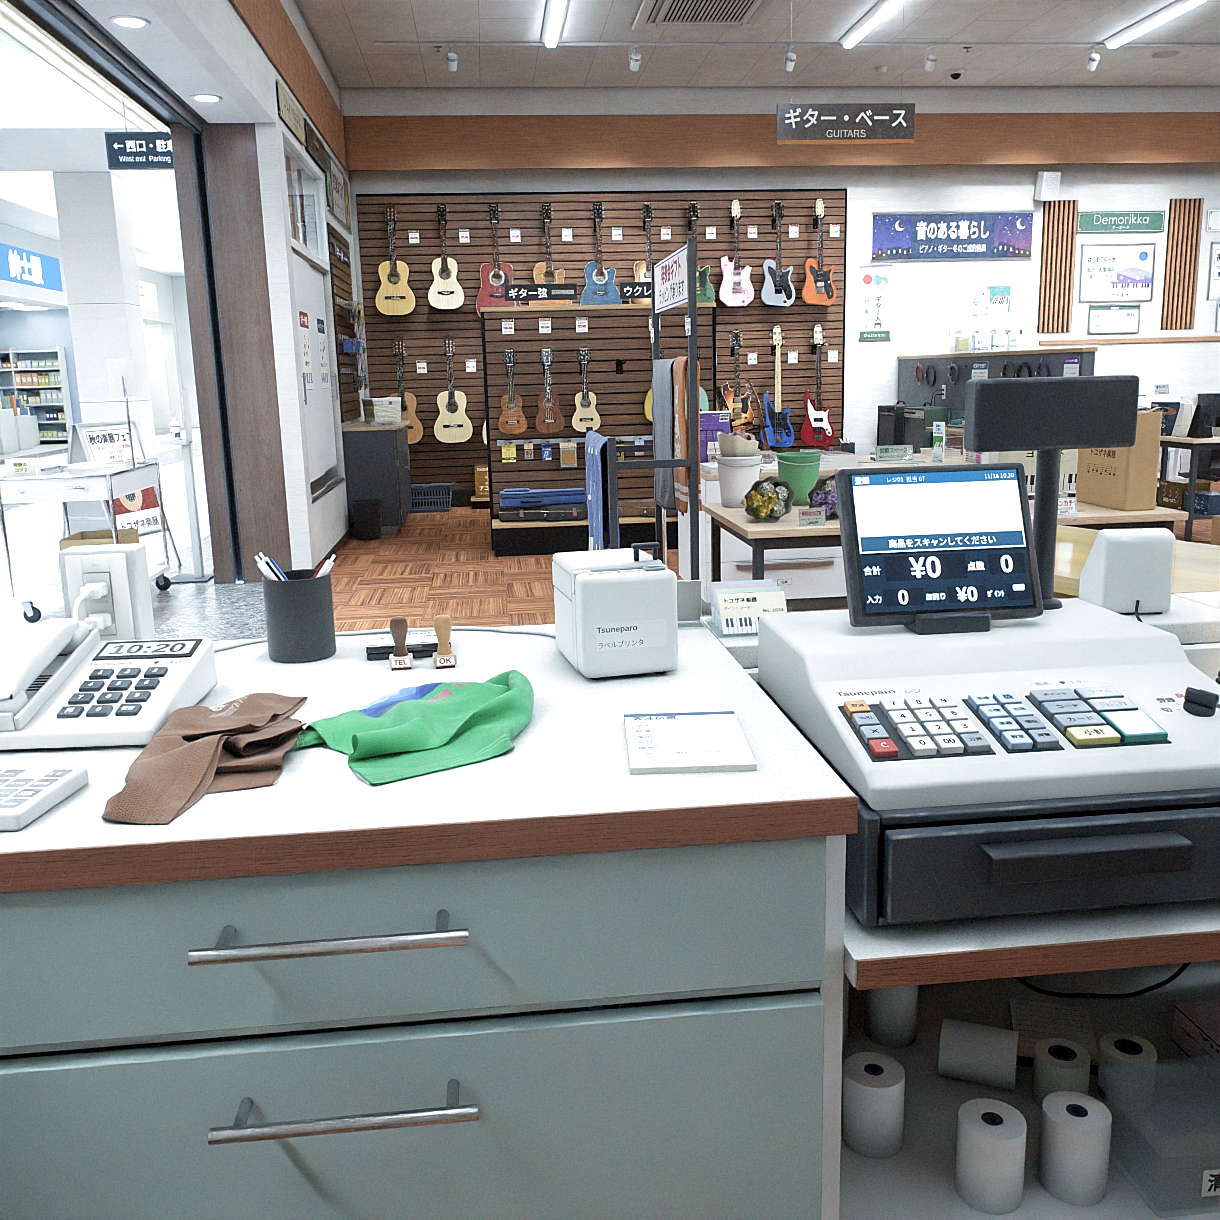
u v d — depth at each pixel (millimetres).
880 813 924
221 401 6817
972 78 9914
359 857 834
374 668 1292
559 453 7928
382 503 8914
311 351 7579
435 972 868
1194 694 1024
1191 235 11038
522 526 7674
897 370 11003
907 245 10762
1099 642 1134
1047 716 1020
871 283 10798
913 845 907
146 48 4983
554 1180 916
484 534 8835
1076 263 10980
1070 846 905
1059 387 1228
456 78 9447
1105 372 11231
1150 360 11256
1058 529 3221
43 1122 858
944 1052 1234
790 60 8663
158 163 11172
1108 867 900
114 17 4538
